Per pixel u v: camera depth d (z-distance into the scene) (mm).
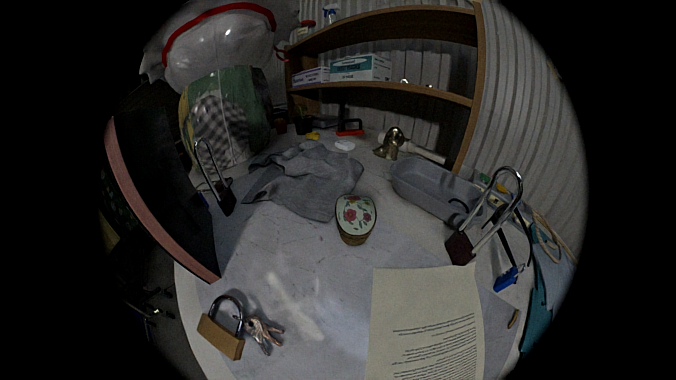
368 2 247
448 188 263
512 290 78
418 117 456
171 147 97
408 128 520
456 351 53
